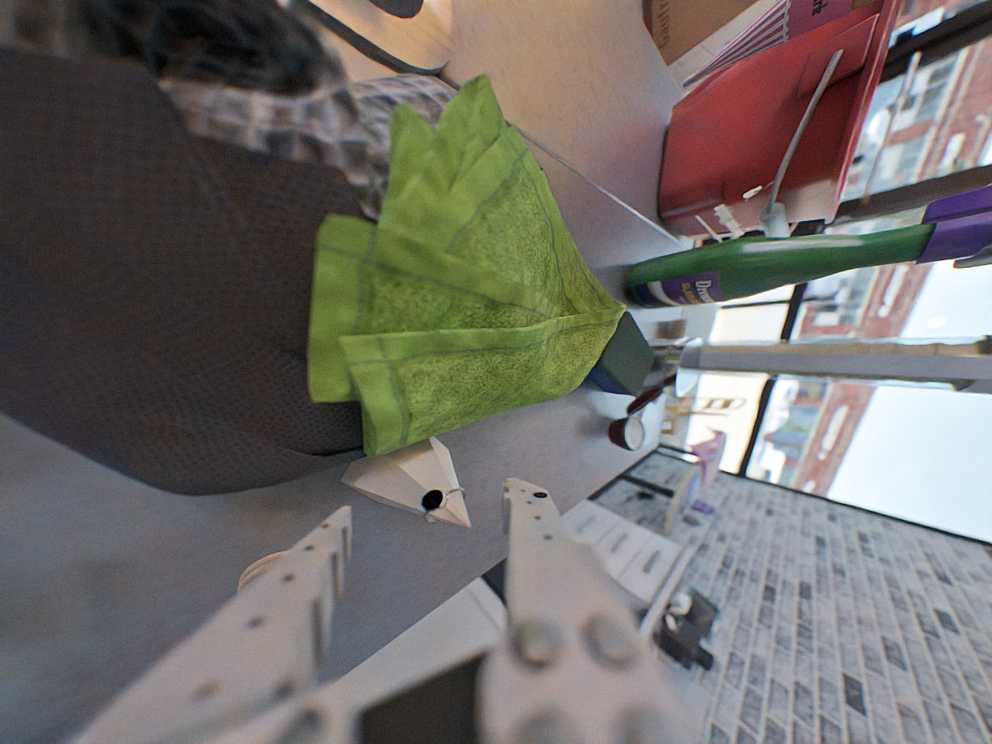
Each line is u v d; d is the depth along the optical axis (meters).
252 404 0.074
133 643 0.088
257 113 0.056
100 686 0.085
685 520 1.664
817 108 0.164
